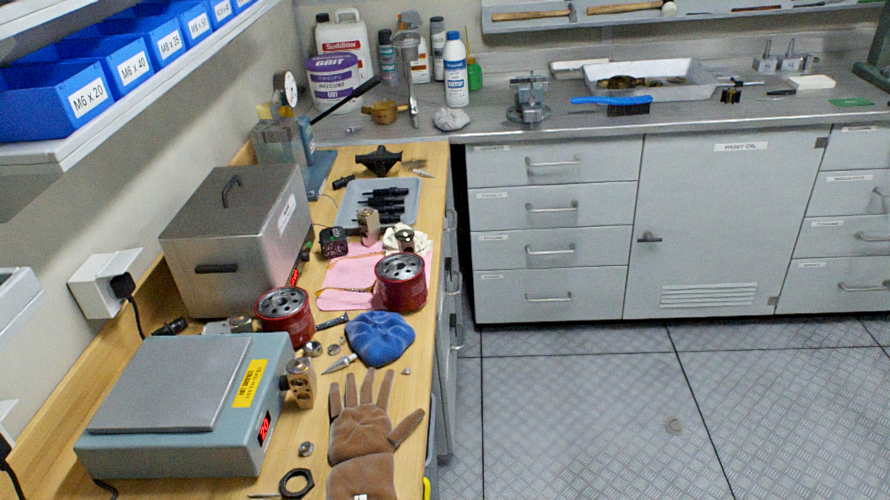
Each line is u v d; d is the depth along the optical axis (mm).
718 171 1948
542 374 2226
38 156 724
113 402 901
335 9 2274
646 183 1983
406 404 981
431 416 1592
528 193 2022
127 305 1139
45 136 794
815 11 2211
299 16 2291
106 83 861
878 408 1985
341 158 1806
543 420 2049
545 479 1859
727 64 2245
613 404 2083
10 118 780
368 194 1572
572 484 1838
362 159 1626
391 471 862
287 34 2194
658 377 2170
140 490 882
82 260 1041
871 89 1938
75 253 1024
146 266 1235
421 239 1371
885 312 2340
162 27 1016
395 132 1943
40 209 948
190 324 1197
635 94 1960
